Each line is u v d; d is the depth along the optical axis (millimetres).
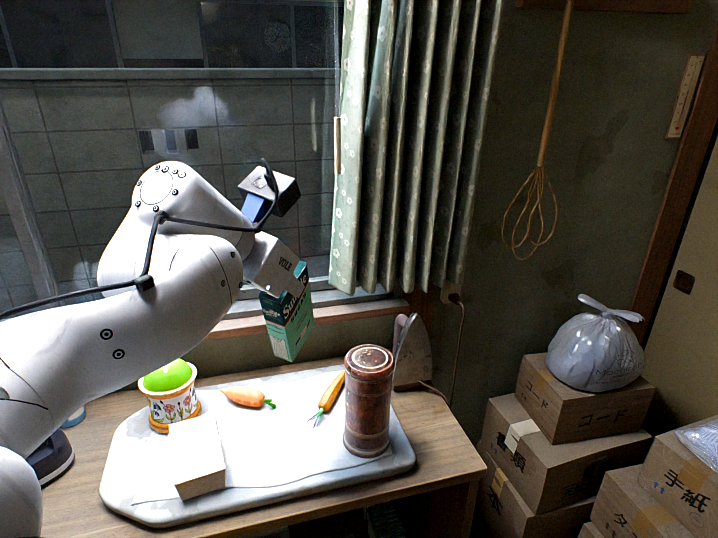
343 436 967
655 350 1605
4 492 221
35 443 302
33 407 293
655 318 1591
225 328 1128
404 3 875
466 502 1017
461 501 1042
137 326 341
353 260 1117
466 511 1029
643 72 1191
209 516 832
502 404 1468
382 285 1214
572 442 1327
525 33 1063
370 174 1053
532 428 1375
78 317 325
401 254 1195
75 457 964
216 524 830
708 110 1285
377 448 925
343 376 1126
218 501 837
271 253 564
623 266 1472
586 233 1371
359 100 933
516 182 1229
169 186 442
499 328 1440
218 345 1194
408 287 1173
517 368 1541
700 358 1446
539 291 1419
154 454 930
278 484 869
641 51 1164
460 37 955
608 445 1319
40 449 890
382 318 1300
